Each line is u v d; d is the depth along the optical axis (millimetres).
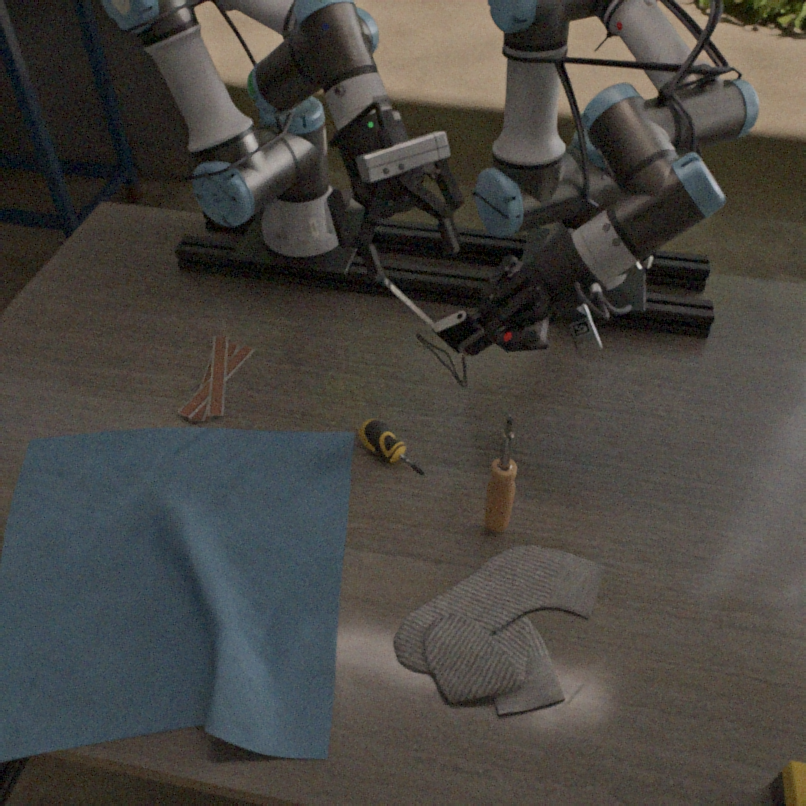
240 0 971
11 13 2719
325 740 739
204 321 1169
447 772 719
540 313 831
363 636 814
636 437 1005
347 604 840
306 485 951
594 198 1037
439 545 892
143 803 1484
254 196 1031
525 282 857
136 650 802
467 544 892
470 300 1178
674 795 705
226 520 915
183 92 978
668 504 931
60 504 932
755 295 1209
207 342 1136
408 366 1099
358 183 842
